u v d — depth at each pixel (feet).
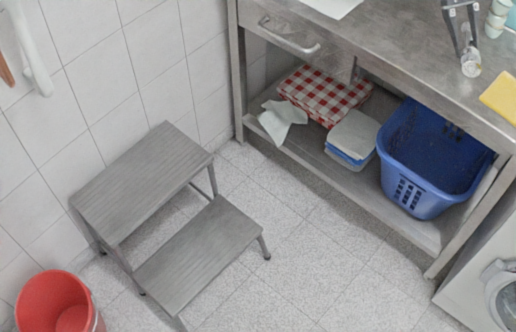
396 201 5.084
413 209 5.074
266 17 4.279
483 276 3.812
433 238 4.852
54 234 4.608
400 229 4.965
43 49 3.270
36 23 3.071
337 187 5.374
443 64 3.428
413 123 5.873
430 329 4.821
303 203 5.921
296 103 5.960
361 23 3.725
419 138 5.702
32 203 4.089
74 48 3.533
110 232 4.085
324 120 5.776
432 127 5.665
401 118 4.978
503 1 3.467
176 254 4.737
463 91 3.246
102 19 3.598
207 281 4.554
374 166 5.463
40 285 4.474
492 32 3.592
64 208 4.535
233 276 5.324
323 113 5.742
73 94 3.817
